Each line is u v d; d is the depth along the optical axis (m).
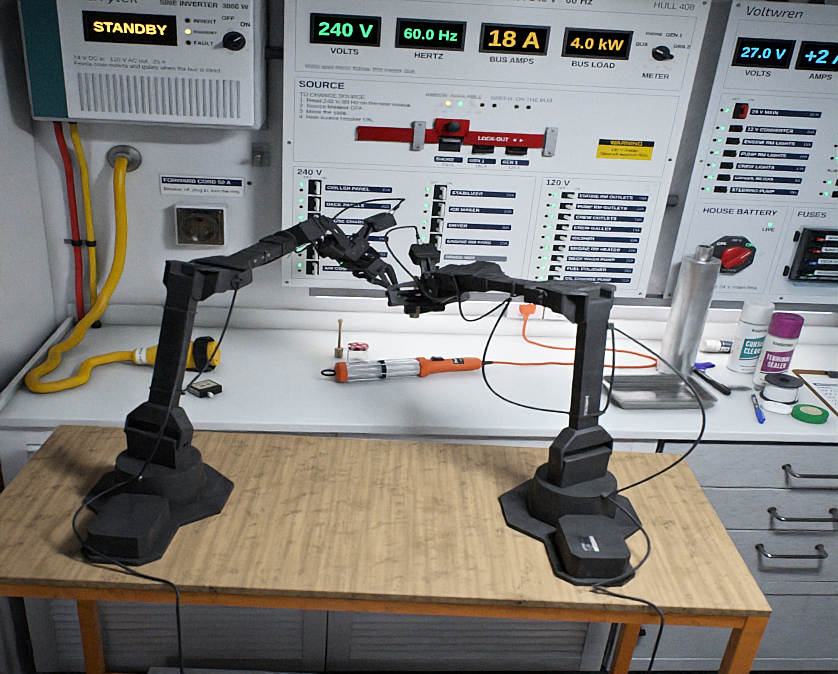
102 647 1.903
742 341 2.064
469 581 1.258
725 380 2.048
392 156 1.887
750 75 1.849
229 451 1.575
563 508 1.364
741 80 1.853
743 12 1.788
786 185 1.970
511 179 1.927
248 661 2.041
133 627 1.975
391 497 1.459
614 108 1.866
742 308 2.059
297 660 2.049
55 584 1.218
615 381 1.976
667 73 1.837
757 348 2.064
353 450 1.604
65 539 1.299
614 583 1.262
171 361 1.339
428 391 1.899
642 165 1.929
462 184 1.926
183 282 1.317
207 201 2.052
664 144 1.909
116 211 1.978
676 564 1.325
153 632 1.988
